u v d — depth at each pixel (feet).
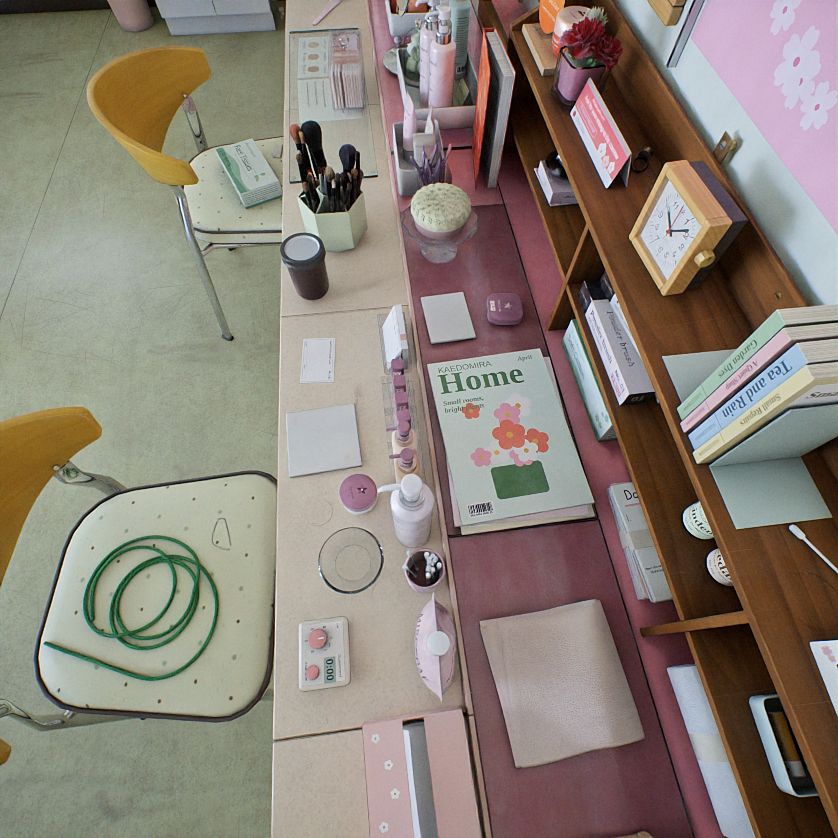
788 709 1.173
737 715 1.467
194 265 6.162
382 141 3.505
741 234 1.709
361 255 2.970
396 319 2.503
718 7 1.784
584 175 2.088
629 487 2.076
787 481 1.431
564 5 2.584
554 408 2.293
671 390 1.581
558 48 2.407
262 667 2.753
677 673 1.736
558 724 1.714
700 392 1.421
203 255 4.592
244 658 2.756
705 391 1.398
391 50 3.802
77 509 4.660
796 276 1.578
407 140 3.074
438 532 2.171
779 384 1.133
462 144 3.357
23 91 7.954
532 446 2.199
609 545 2.065
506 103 2.646
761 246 1.627
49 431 2.633
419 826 1.513
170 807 3.600
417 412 2.458
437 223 2.483
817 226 1.485
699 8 1.875
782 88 1.550
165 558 2.964
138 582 2.937
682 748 1.728
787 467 1.452
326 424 2.397
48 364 5.441
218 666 2.733
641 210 1.986
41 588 4.319
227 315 5.786
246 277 6.072
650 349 1.657
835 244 1.434
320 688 1.829
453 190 2.567
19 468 2.645
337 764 1.769
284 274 2.893
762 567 1.318
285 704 1.856
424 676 1.570
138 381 5.343
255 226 4.433
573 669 1.764
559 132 2.231
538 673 1.793
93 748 3.767
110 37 8.774
